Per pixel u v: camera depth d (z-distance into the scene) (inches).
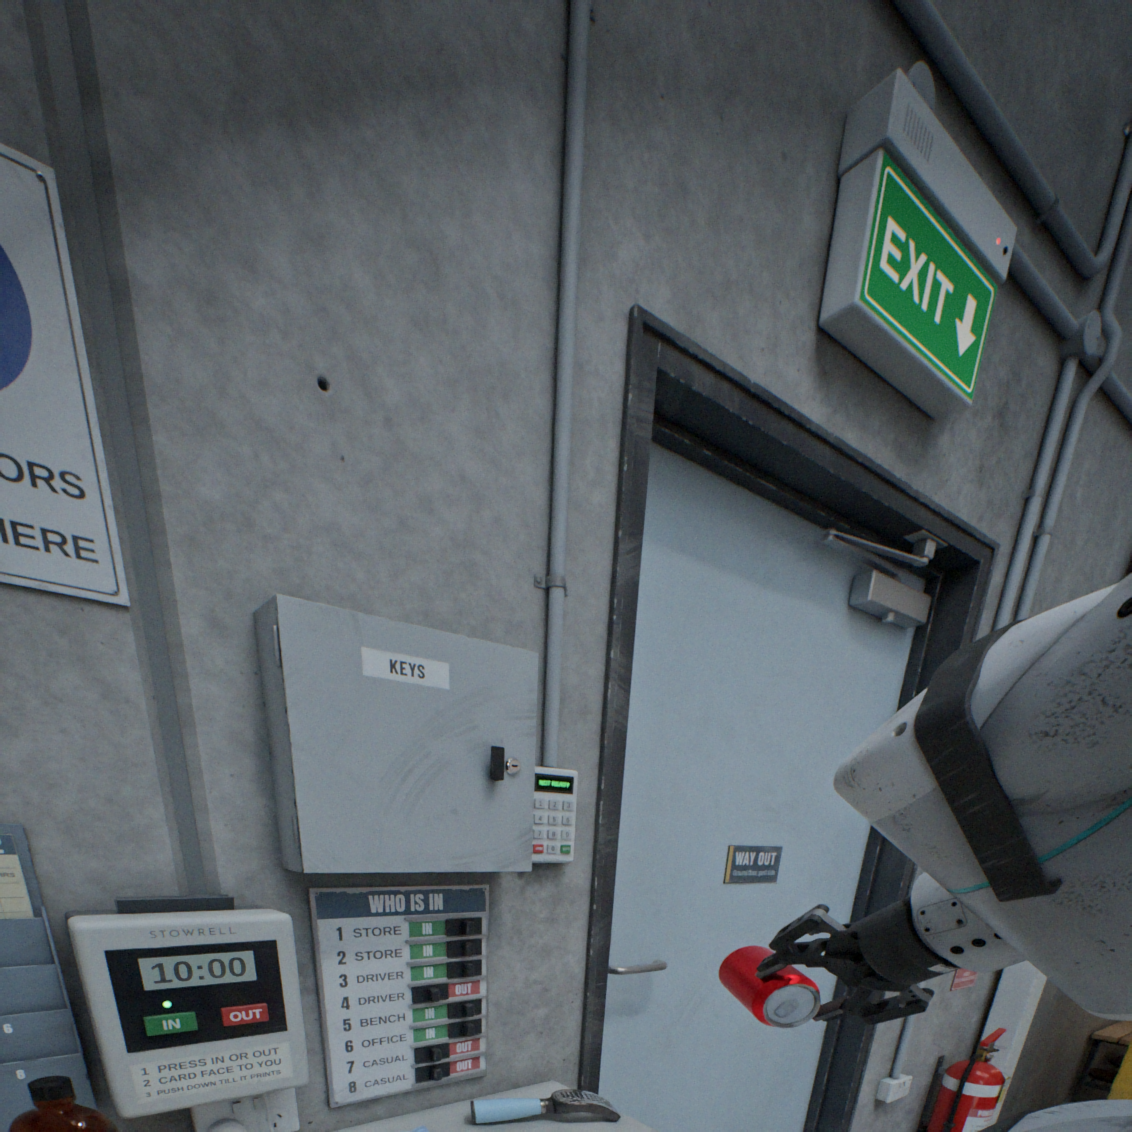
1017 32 38.68
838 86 33.49
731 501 42.75
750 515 43.99
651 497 39.38
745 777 52.27
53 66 19.68
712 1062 62.91
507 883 38.18
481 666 30.00
